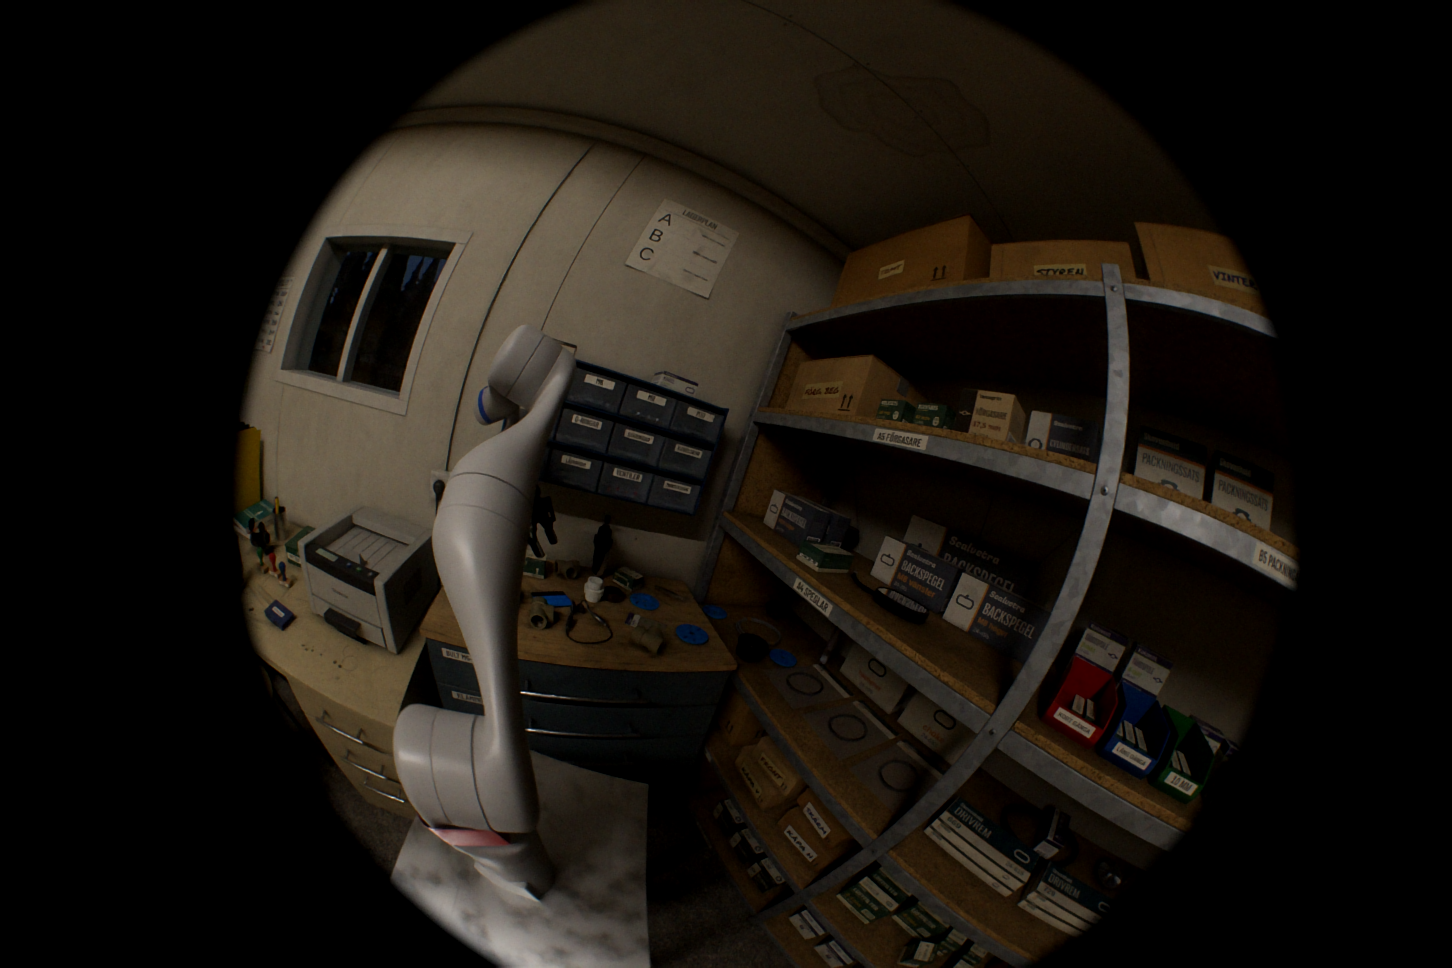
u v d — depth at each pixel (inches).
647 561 43.39
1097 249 11.13
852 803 18.09
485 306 23.85
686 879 23.51
